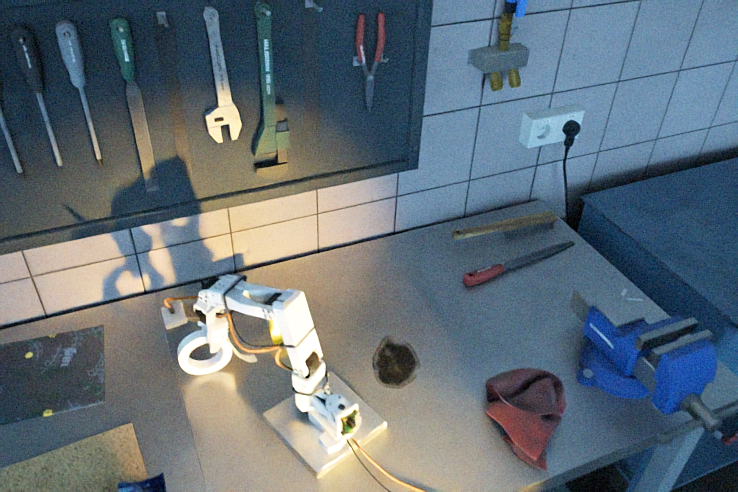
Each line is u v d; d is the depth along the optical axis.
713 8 1.618
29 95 1.084
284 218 1.464
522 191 1.726
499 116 1.543
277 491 1.053
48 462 1.079
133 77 1.108
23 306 1.328
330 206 1.497
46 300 1.342
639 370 1.192
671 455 1.385
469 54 1.402
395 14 1.265
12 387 1.197
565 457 1.118
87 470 1.069
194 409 1.175
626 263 1.620
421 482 1.072
